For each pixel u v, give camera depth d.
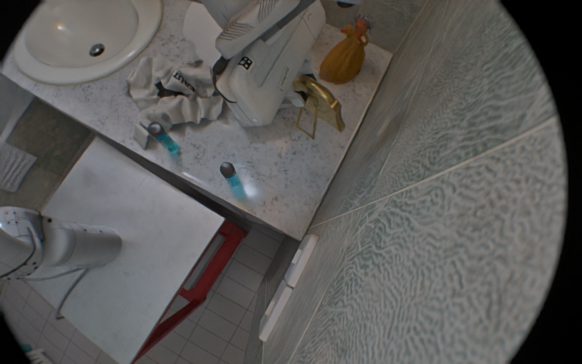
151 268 0.615
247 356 0.431
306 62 0.357
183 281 0.611
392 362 0.088
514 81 0.095
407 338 0.088
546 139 0.066
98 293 0.599
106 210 0.646
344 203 0.332
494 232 0.074
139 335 0.579
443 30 0.256
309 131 0.612
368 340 0.113
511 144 0.084
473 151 0.107
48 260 0.423
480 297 0.067
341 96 0.634
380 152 0.284
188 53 0.660
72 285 0.594
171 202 0.652
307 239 0.405
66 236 0.439
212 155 0.596
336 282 0.202
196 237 0.633
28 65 0.647
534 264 0.054
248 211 0.568
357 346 0.119
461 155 0.116
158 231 0.636
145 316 0.590
